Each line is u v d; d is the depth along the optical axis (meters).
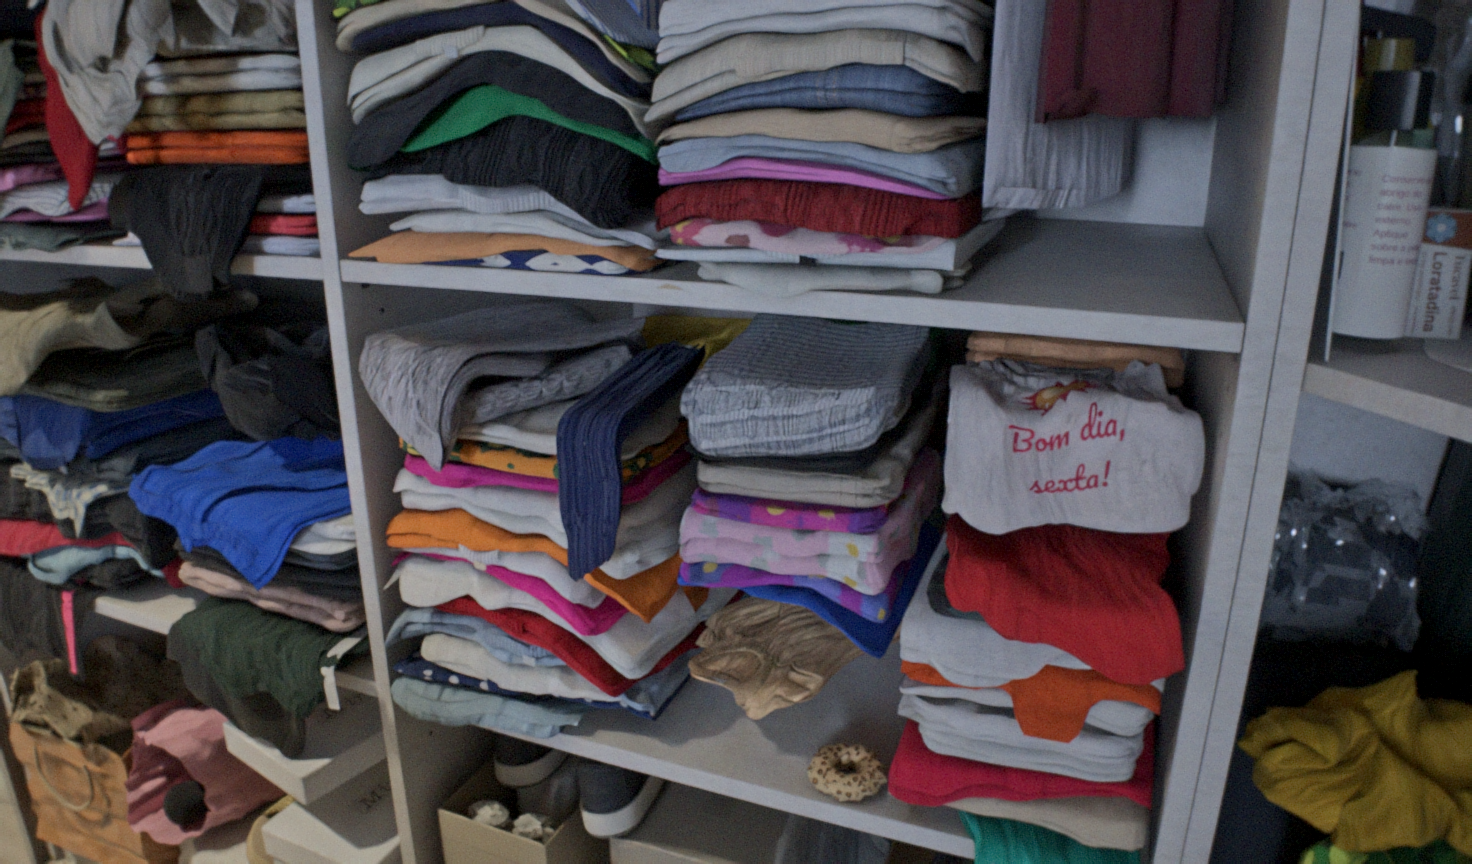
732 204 0.696
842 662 0.859
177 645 1.071
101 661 1.338
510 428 0.845
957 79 0.614
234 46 0.793
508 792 1.151
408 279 0.819
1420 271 0.628
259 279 1.618
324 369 1.046
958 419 0.747
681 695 0.960
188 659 1.068
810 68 0.643
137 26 0.738
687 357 0.937
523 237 0.776
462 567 0.915
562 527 0.833
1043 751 0.737
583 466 0.774
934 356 1.081
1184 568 0.805
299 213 0.918
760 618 0.940
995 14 0.728
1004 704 0.737
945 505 0.730
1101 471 0.703
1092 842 0.724
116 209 0.909
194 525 0.986
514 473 0.859
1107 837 0.720
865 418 0.708
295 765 1.019
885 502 0.766
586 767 0.962
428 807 1.051
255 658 0.992
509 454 0.842
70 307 1.019
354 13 0.775
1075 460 0.714
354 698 1.138
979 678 0.717
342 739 1.064
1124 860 0.733
